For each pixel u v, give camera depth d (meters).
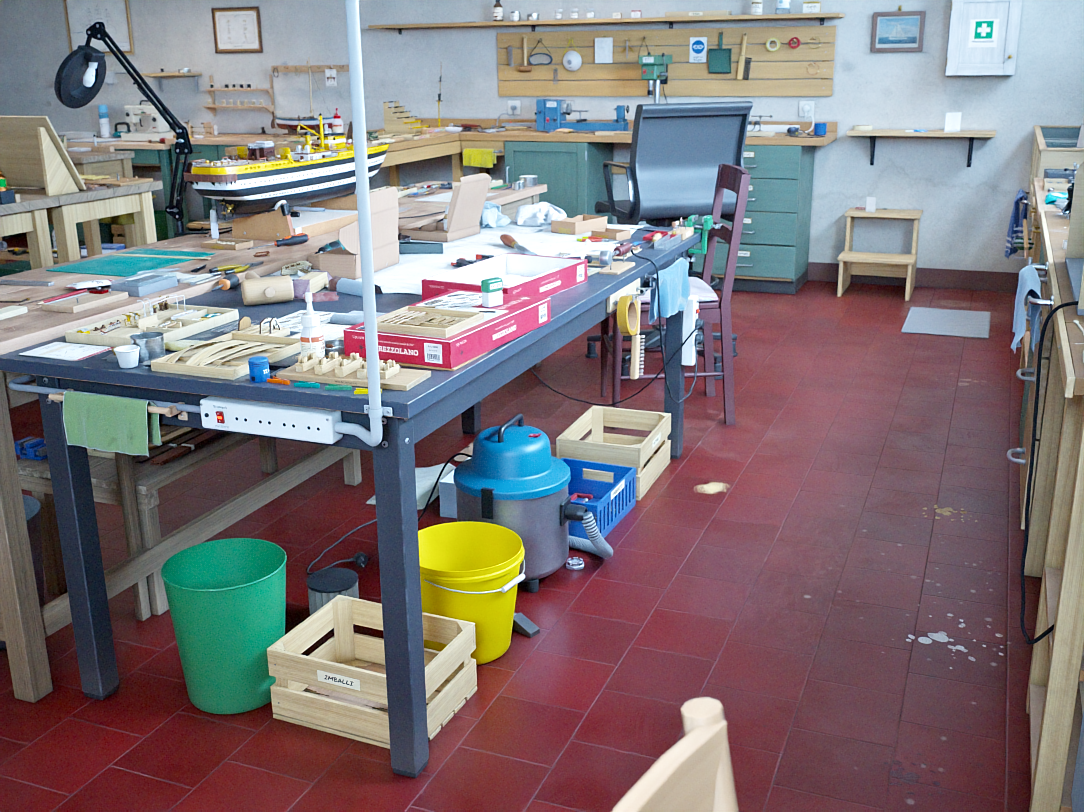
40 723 2.313
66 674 2.496
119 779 2.129
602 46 6.730
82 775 2.142
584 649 2.571
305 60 7.567
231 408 1.994
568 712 2.325
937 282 6.434
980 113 6.109
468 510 2.818
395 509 1.960
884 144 6.337
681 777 0.673
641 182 4.502
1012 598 2.782
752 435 3.995
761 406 4.321
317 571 2.733
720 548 3.086
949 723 2.269
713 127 4.511
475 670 2.394
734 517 3.291
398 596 2.011
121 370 2.052
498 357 2.158
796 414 4.220
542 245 3.339
